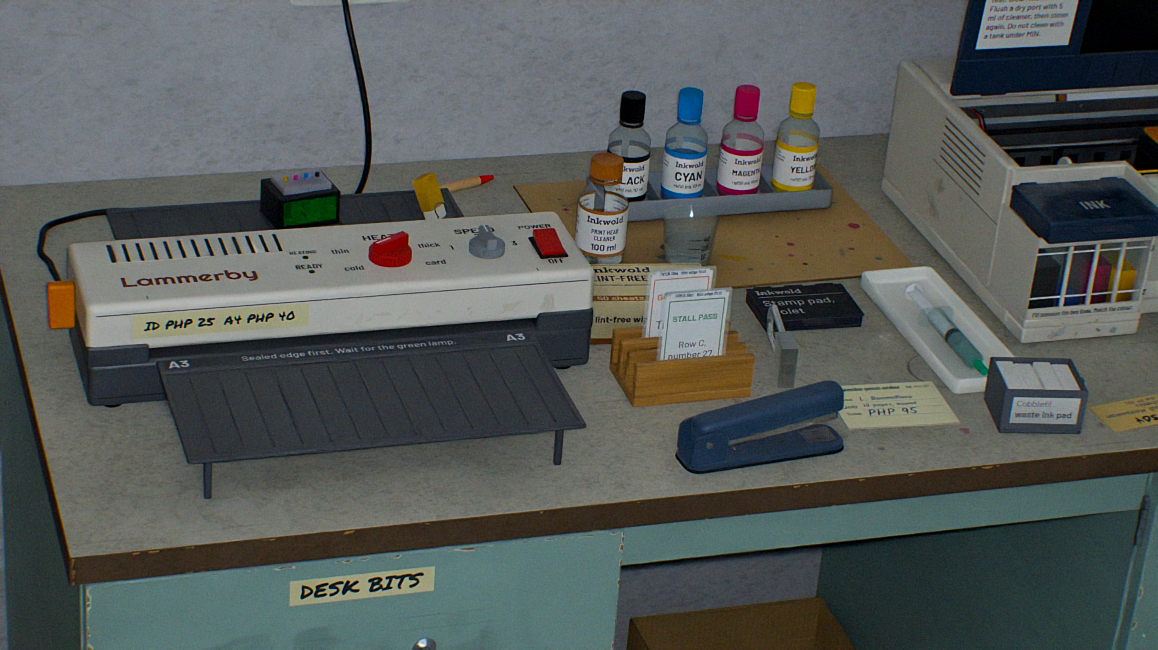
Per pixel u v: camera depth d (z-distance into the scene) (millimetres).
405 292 2243
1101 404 2352
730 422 2189
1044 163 2635
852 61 2798
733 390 2305
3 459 2685
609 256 2498
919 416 2304
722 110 2779
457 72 2664
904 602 2882
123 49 2545
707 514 2178
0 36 2502
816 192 2648
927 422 2296
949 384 2351
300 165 2662
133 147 2598
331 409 2154
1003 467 2249
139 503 2089
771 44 2758
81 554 2019
